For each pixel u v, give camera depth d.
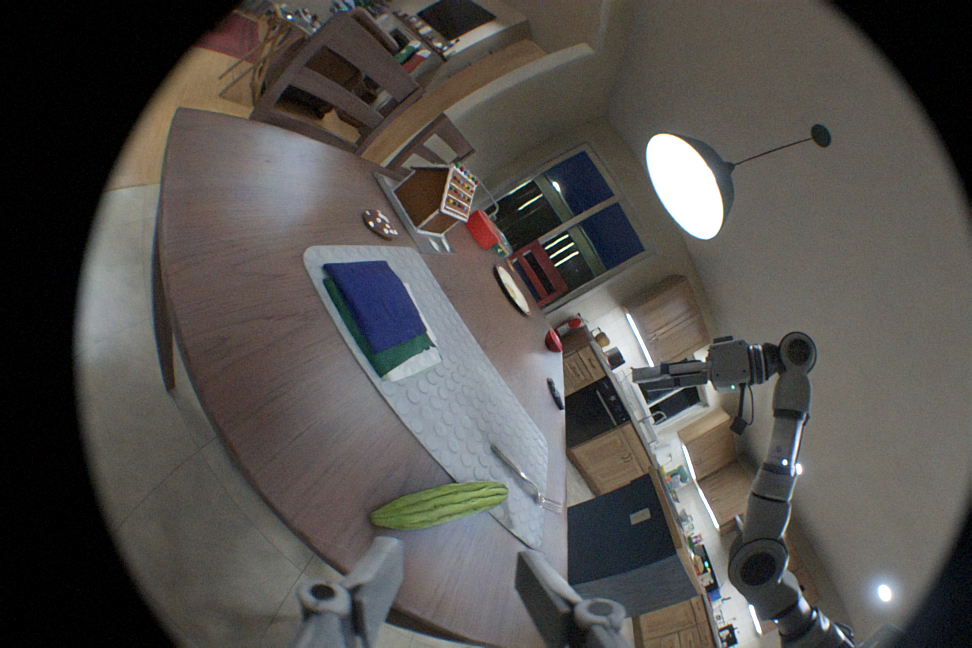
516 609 0.216
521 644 0.179
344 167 0.323
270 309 0.150
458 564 0.203
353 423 0.194
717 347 0.329
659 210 2.438
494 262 1.058
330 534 0.121
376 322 0.257
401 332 0.295
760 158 0.856
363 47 0.214
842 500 0.947
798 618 0.103
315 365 0.181
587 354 2.423
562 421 0.784
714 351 0.331
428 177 0.450
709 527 2.764
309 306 0.195
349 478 0.163
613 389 2.528
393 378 0.260
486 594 0.202
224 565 0.172
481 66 1.111
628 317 2.770
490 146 1.881
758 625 1.021
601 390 2.546
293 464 0.124
